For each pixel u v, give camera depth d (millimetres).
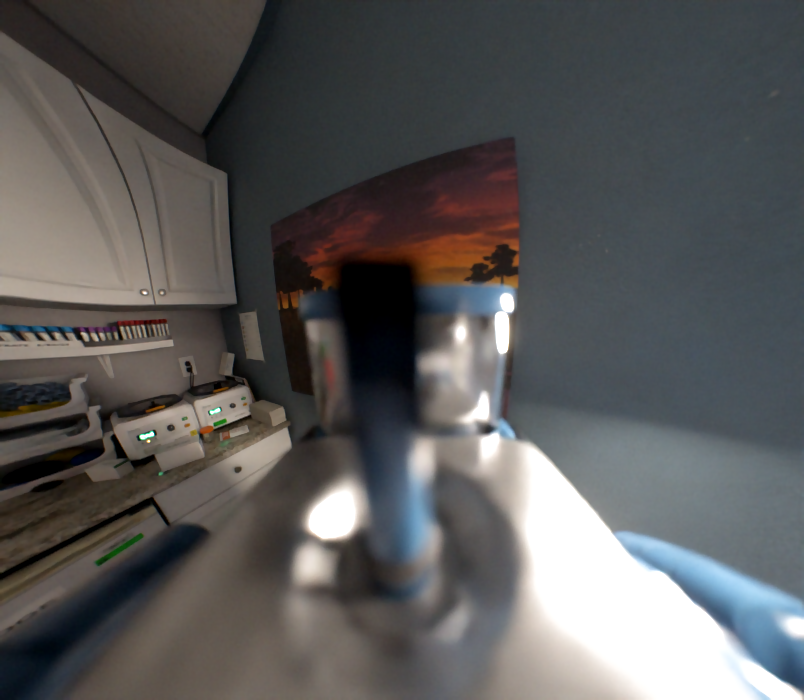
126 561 125
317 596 79
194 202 752
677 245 310
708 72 261
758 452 322
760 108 252
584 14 294
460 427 218
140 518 488
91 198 522
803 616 91
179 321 962
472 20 354
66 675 86
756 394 306
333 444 189
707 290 304
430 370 202
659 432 394
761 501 337
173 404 778
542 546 89
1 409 521
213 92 717
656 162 295
